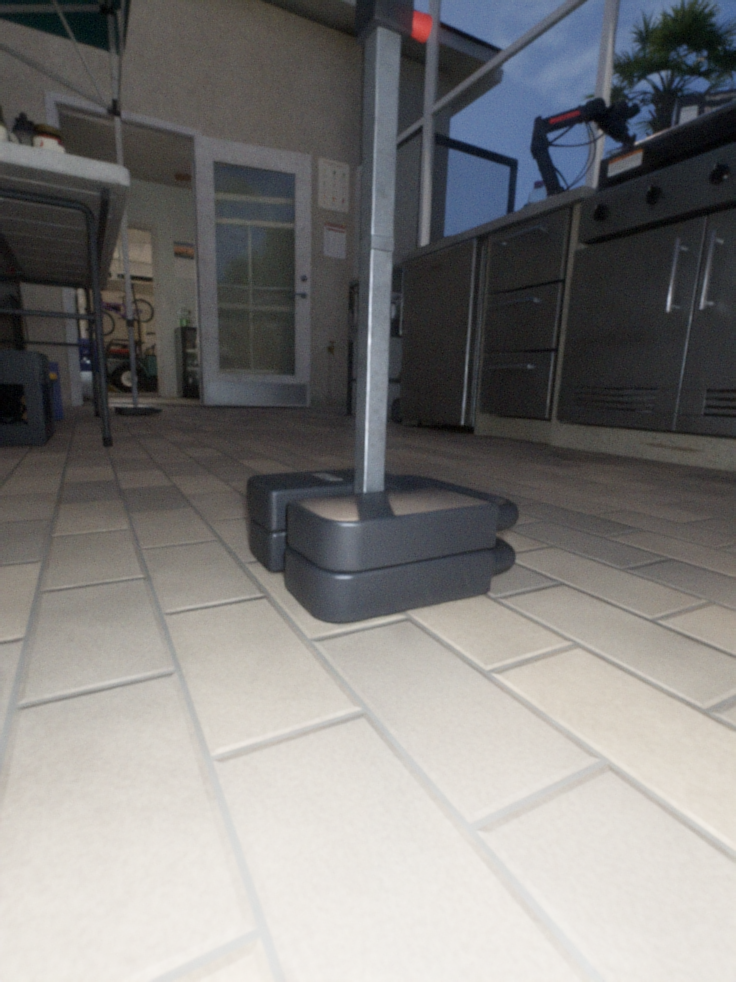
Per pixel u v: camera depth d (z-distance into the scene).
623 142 2.039
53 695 0.329
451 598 0.477
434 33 3.509
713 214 1.391
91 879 0.209
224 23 3.854
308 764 0.276
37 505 0.819
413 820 0.242
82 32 2.674
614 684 0.360
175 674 0.357
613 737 0.304
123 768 0.269
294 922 0.194
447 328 2.366
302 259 4.279
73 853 0.220
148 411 3.027
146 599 0.478
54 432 1.783
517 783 0.266
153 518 0.761
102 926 0.191
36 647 0.387
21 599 0.470
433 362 2.480
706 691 0.355
